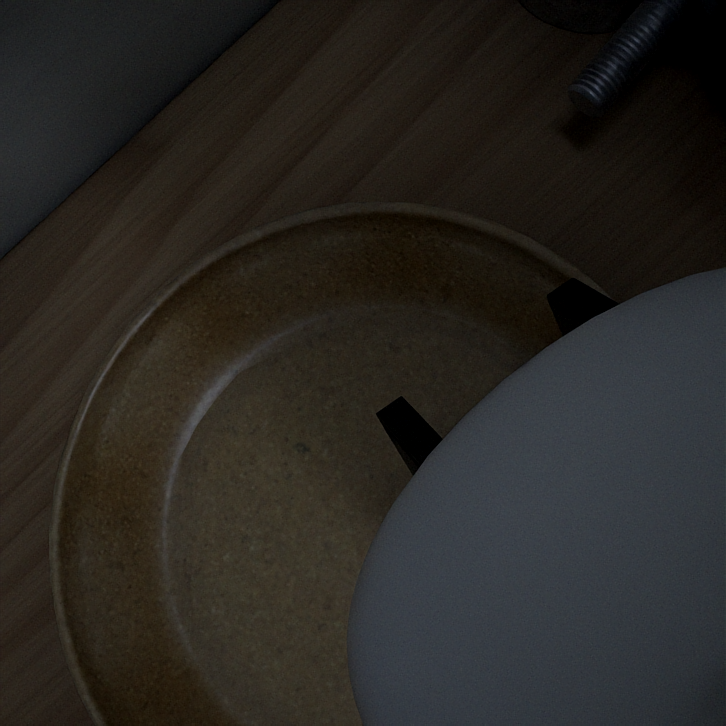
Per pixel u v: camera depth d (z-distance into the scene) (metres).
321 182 0.251
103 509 0.228
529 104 0.241
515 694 0.069
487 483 0.082
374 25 0.257
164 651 0.224
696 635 0.061
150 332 0.229
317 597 0.222
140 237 0.261
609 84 0.201
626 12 0.231
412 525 0.087
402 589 0.084
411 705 0.079
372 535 0.223
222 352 0.238
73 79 0.243
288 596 0.224
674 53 0.235
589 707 0.064
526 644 0.070
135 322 0.226
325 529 0.226
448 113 0.246
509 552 0.076
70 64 0.238
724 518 0.066
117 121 0.265
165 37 0.253
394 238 0.223
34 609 0.244
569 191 0.233
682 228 0.224
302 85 0.259
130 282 0.258
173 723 0.214
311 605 0.222
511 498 0.079
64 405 0.255
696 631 0.062
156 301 0.226
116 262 0.261
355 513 0.225
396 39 0.255
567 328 0.125
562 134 0.237
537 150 0.238
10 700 0.240
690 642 0.061
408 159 0.246
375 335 0.233
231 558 0.229
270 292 0.234
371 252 0.227
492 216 0.237
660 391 0.078
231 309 0.234
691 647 0.061
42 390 0.258
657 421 0.076
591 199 0.232
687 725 0.058
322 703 0.216
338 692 0.216
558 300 0.122
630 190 0.230
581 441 0.078
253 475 0.233
